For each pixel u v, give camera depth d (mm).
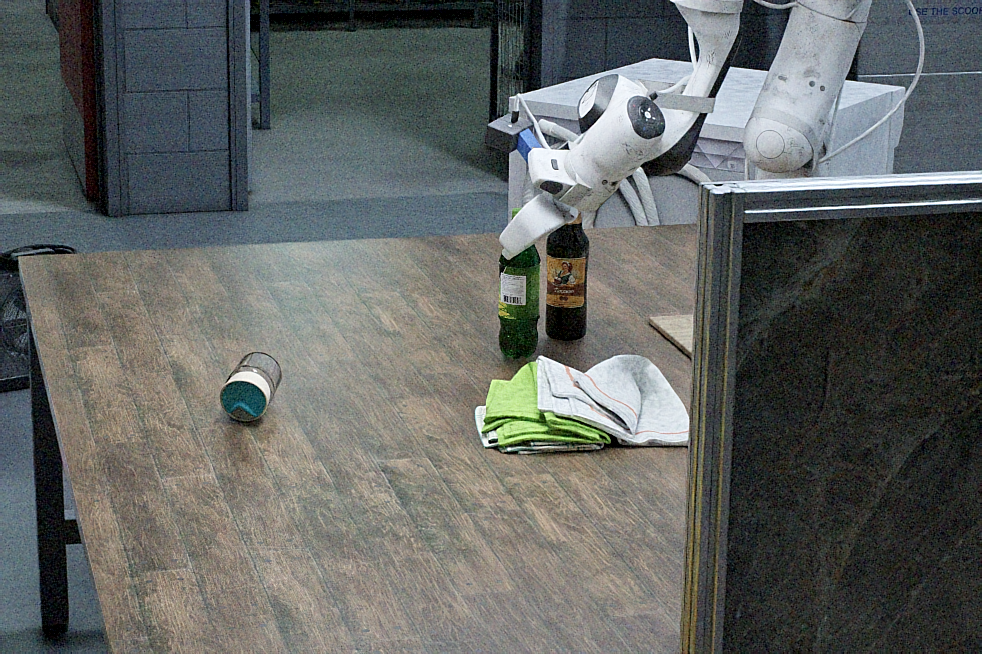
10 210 7359
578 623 2462
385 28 11287
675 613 2492
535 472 2928
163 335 3508
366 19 11574
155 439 3031
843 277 1364
